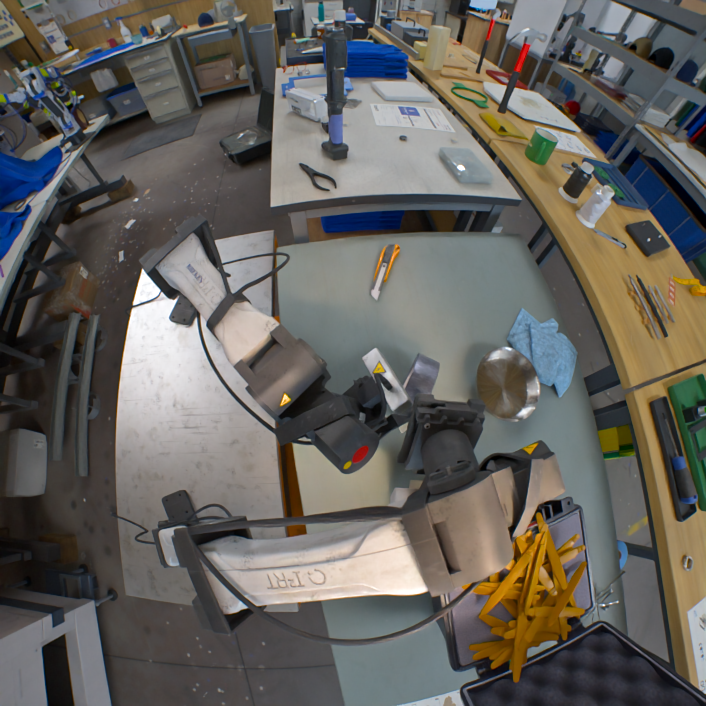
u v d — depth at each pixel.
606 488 0.483
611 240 0.583
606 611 0.382
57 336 1.279
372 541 0.169
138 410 0.604
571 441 0.524
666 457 0.380
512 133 0.738
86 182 2.068
